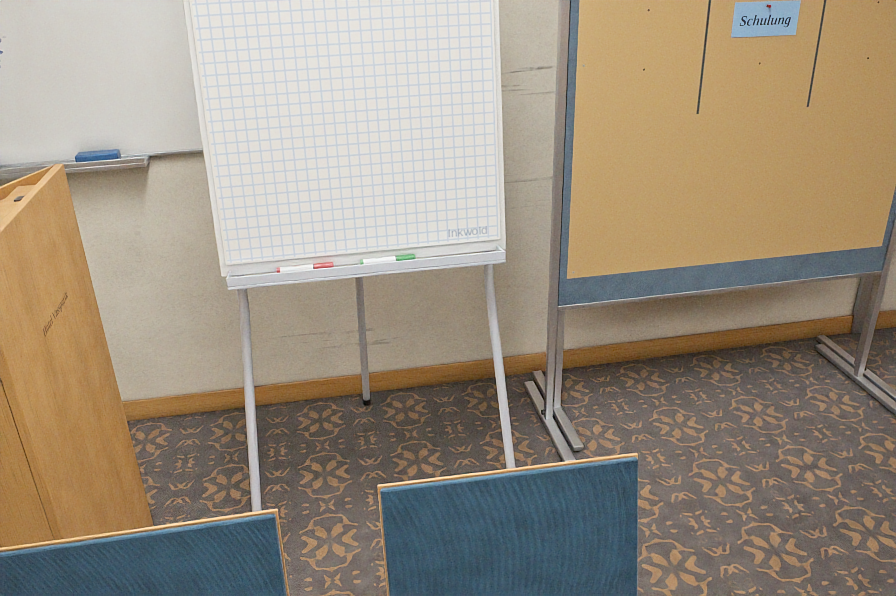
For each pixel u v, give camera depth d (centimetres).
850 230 252.5
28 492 136.1
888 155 242.8
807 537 212.8
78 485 153.0
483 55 178.0
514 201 264.6
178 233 248.3
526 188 263.3
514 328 286.5
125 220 243.4
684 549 210.6
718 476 237.5
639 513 224.0
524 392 283.1
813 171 240.4
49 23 214.1
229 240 180.7
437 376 288.1
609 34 210.3
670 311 295.8
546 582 117.8
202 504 232.6
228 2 165.3
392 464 247.7
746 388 281.0
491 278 197.5
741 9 213.7
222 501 233.7
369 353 280.0
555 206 229.3
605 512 116.6
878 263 260.5
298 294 265.1
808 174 240.5
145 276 252.5
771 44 219.8
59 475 143.2
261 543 106.9
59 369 149.4
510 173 259.9
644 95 219.7
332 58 172.5
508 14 237.3
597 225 234.9
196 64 168.4
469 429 263.6
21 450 132.3
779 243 249.6
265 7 166.9
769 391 278.7
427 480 112.4
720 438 254.7
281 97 173.1
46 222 150.5
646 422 264.1
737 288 254.1
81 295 168.1
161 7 217.7
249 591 108.2
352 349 278.1
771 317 305.9
